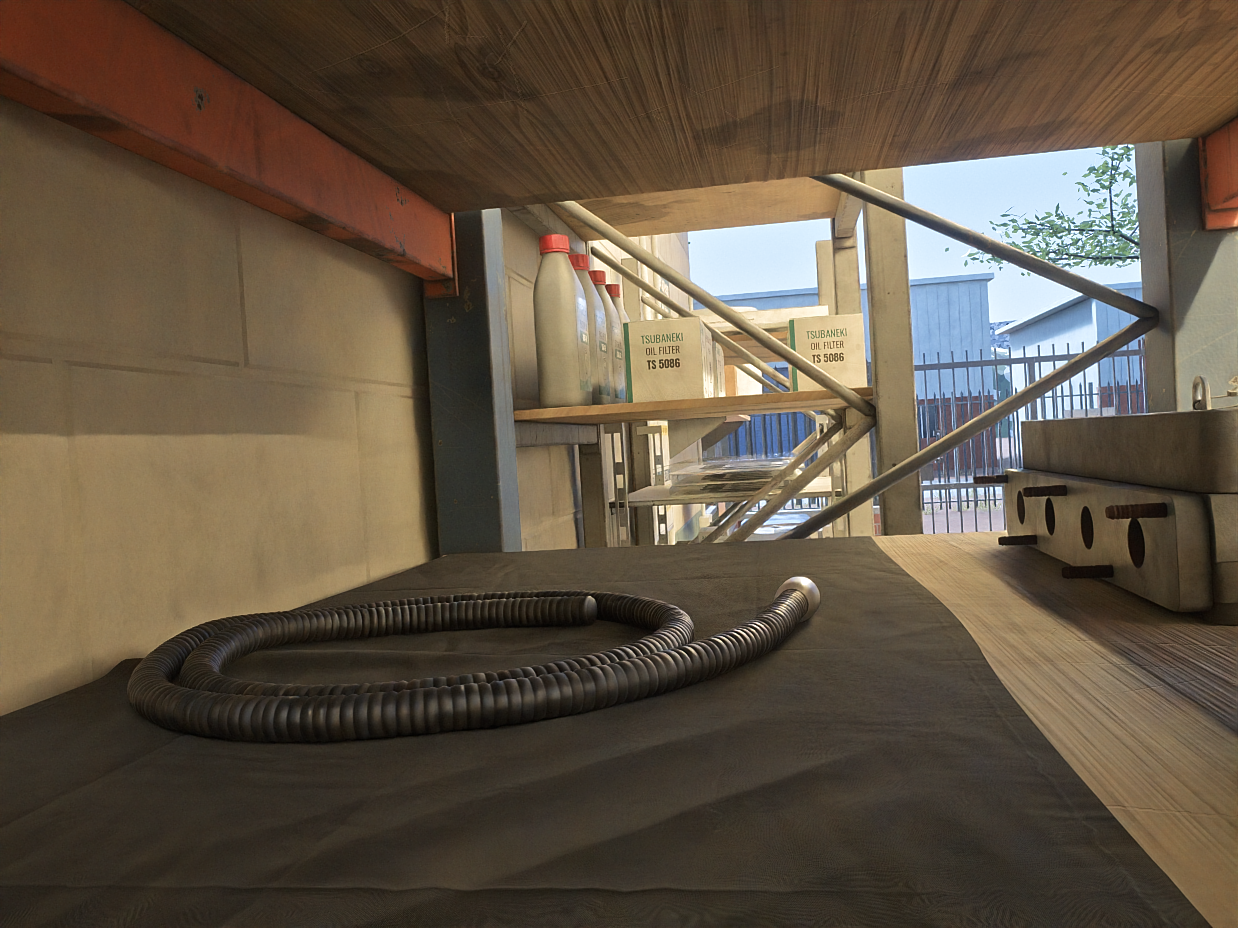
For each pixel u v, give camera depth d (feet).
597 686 1.356
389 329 3.491
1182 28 2.294
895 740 1.168
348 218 2.758
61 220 1.904
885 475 3.547
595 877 0.847
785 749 1.160
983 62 2.432
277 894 0.851
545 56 2.228
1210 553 1.688
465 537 3.674
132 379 2.085
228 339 2.459
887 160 3.272
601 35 2.132
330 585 2.926
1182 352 3.275
